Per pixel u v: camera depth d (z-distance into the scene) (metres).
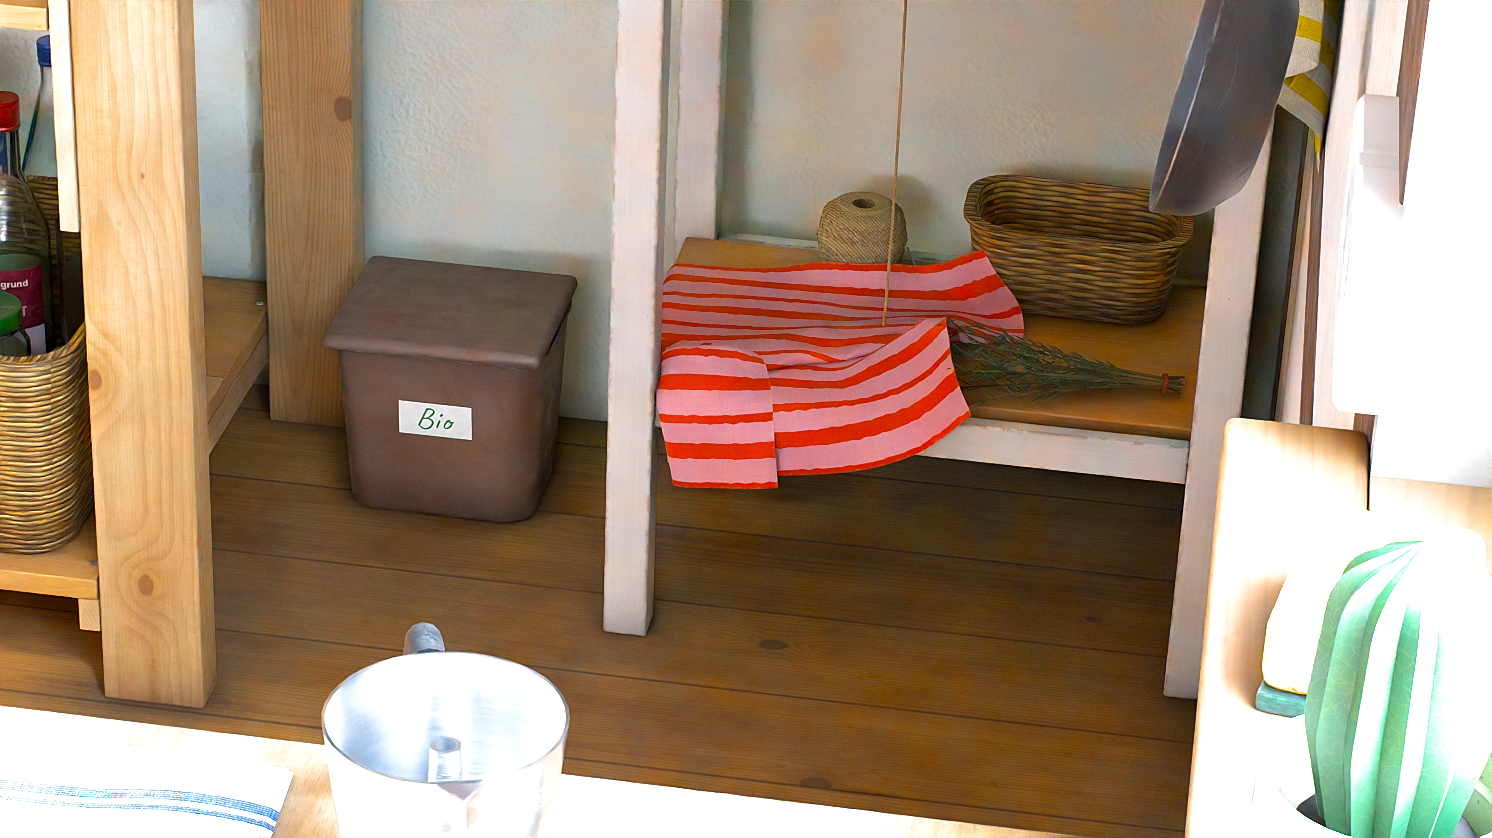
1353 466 1.469
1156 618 3.387
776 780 3.124
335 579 3.396
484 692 1.429
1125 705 3.251
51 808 1.480
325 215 3.552
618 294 3.168
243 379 3.555
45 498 3.146
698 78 3.423
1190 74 2.103
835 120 3.502
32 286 3.346
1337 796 1.111
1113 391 3.243
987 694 3.259
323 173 3.532
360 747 1.419
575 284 3.527
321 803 1.504
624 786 1.523
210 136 3.617
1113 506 3.574
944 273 3.403
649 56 3.061
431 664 1.426
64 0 2.893
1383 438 1.457
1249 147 1.975
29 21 2.907
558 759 1.376
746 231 3.571
